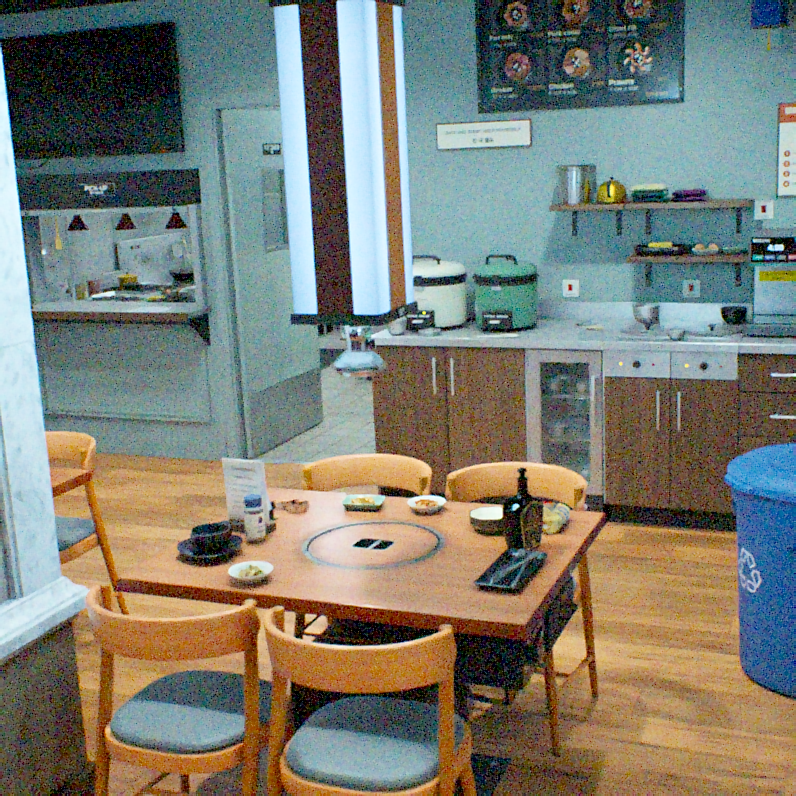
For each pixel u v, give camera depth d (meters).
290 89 2.910
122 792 3.402
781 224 5.562
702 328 5.484
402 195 3.066
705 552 5.128
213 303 6.834
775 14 5.133
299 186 2.957
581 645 4.246
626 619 4.456
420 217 6.238
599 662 4.102
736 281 5.687
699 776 3.345
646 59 5.624
